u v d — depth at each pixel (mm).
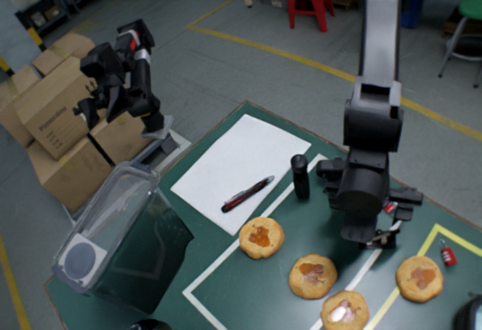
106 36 3598
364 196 351
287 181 733
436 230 549
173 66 2609
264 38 2509
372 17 353
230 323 569
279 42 2416
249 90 2138
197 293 627
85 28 4145
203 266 661
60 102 1421
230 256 659
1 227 2042
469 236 519
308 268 575
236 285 616
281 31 2518
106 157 1918
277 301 573
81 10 4986
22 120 1361
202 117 2098
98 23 4077
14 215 2077
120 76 694
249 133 855
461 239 520
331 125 1762
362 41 358
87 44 1724
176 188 810
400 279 504
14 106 1513
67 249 495
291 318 544
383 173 363
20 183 2291
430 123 1565
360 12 2445
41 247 1808
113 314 639
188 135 2030
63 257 486
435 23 2101
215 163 822
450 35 1967
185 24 3094
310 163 744
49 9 4490
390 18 342
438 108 1608
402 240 565
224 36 2699
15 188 2274
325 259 576
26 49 2030
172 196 799
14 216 2070
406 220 434
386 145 366
